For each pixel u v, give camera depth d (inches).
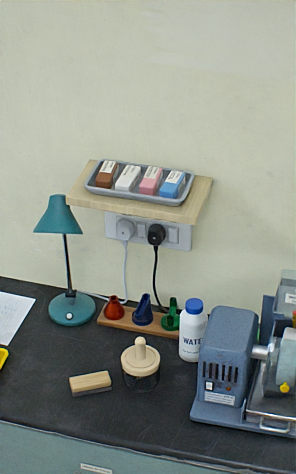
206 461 70.09
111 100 72.44
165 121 72.28
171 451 70.70
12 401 74.76
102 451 73.55
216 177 74.20
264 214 75.11
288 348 69.77
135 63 69.80
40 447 75.63
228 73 68.15
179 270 81.27
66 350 79.71
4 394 75.39
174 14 66.34
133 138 74.10
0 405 74.37
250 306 81.57
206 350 70.09
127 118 73.08
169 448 70.83
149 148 74.27
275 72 67.00
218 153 72.75
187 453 70.46
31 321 82.72
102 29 68.72
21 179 79.90
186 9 65.83
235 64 67.52
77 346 80.13
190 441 71.37
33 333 81.44
